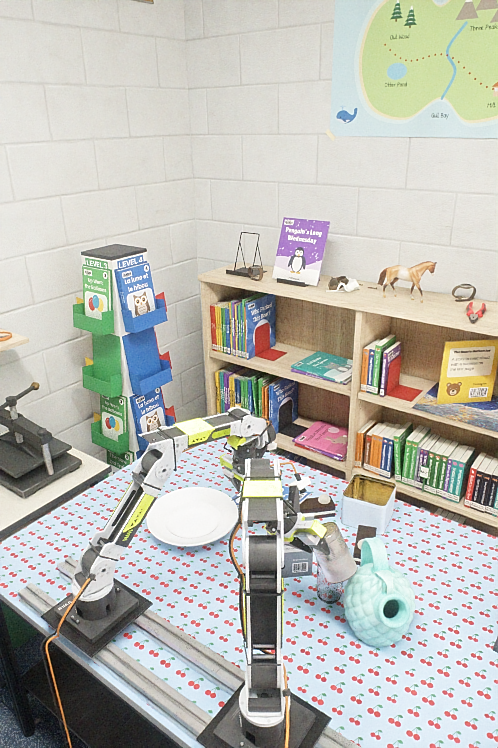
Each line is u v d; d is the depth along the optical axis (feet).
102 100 7.486
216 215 9.170
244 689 3.445
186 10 8.189
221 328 8.647
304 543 4.116
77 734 5.310
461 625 4.355
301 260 7.764
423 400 7.216
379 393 7.433
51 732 6.091
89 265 6.930
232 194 8.835
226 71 8.142
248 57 7.856
